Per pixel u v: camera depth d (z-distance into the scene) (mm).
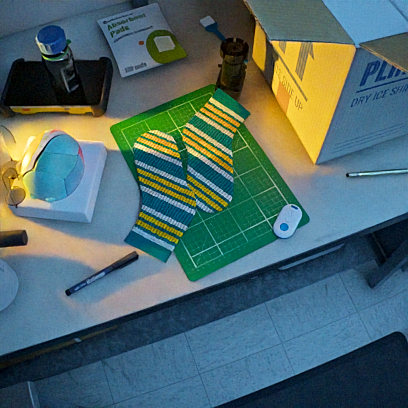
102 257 795
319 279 1516
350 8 665
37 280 776
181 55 995
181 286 770
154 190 847
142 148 890
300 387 1510
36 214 819
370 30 642
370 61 646
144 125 921
